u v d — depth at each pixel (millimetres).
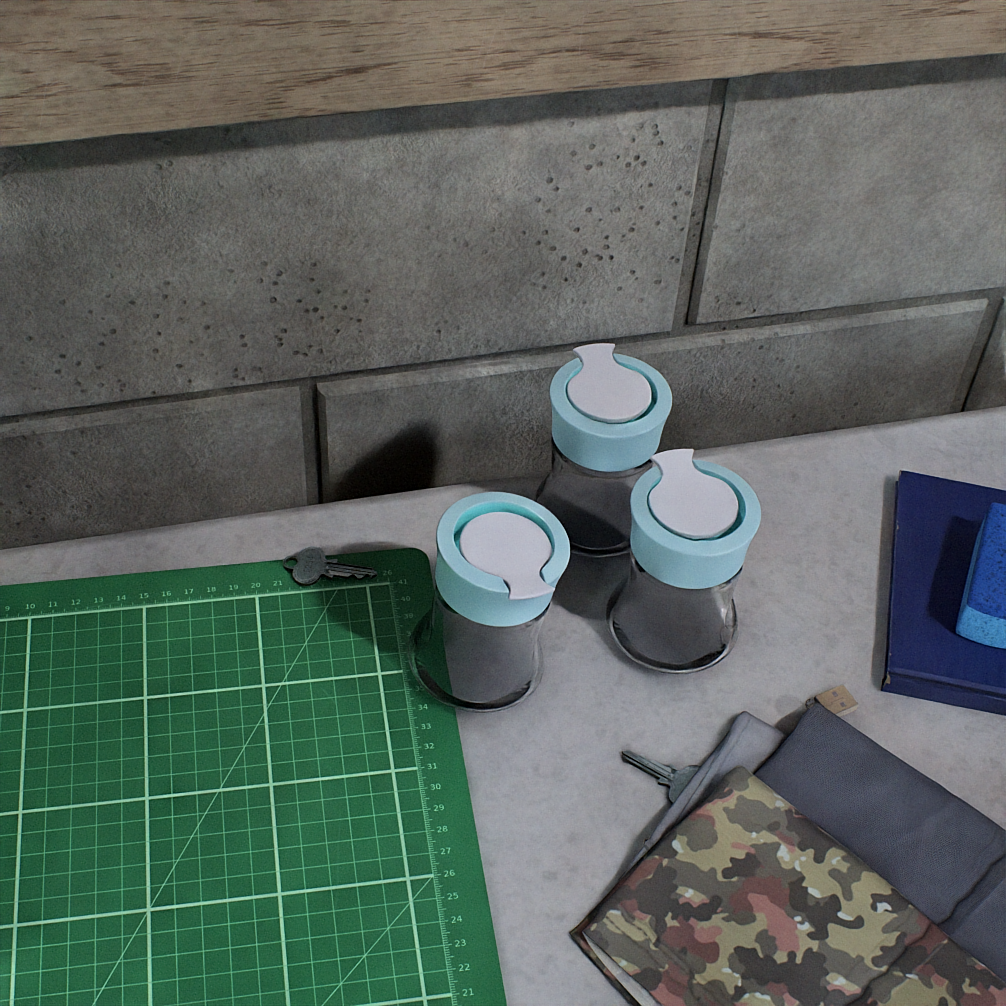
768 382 901
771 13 676
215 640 676
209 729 645
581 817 628
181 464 835
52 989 564
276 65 637
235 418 820
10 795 619
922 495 746
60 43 607
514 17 647
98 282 735
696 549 618
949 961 577
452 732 650
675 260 812
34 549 713
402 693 662
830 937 583
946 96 776
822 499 756
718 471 647
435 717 654
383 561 712
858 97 763
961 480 769
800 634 698
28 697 651
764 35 683
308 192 726
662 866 600
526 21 650
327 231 745
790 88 749
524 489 751
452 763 639
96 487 833
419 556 715
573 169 753
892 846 615
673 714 665
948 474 772
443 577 613
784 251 828
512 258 785
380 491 888
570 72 674
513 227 770
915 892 602
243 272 751
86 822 612
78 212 704
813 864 603
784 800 622
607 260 801
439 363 836
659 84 729
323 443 851
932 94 773
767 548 733
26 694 652
